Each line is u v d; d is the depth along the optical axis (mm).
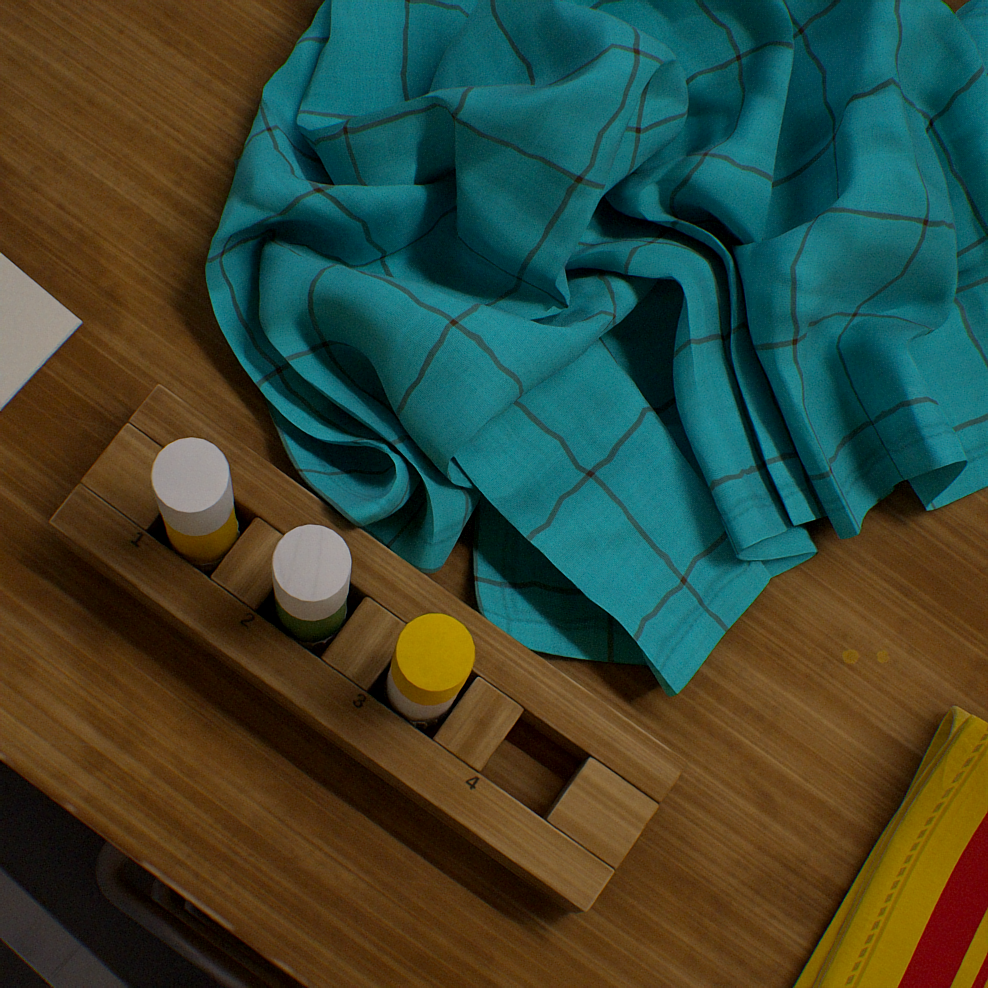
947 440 495
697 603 507
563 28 490
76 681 496
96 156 534
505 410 483
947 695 519
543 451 506
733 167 508
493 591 509
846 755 512
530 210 496
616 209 533
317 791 495
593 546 500
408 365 483
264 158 505
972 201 528
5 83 537
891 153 495
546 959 490
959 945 491
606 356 519
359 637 481
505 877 495
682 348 502
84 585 503
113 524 481
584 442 507
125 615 502
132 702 496
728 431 508
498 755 495
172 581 479
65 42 542
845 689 517
